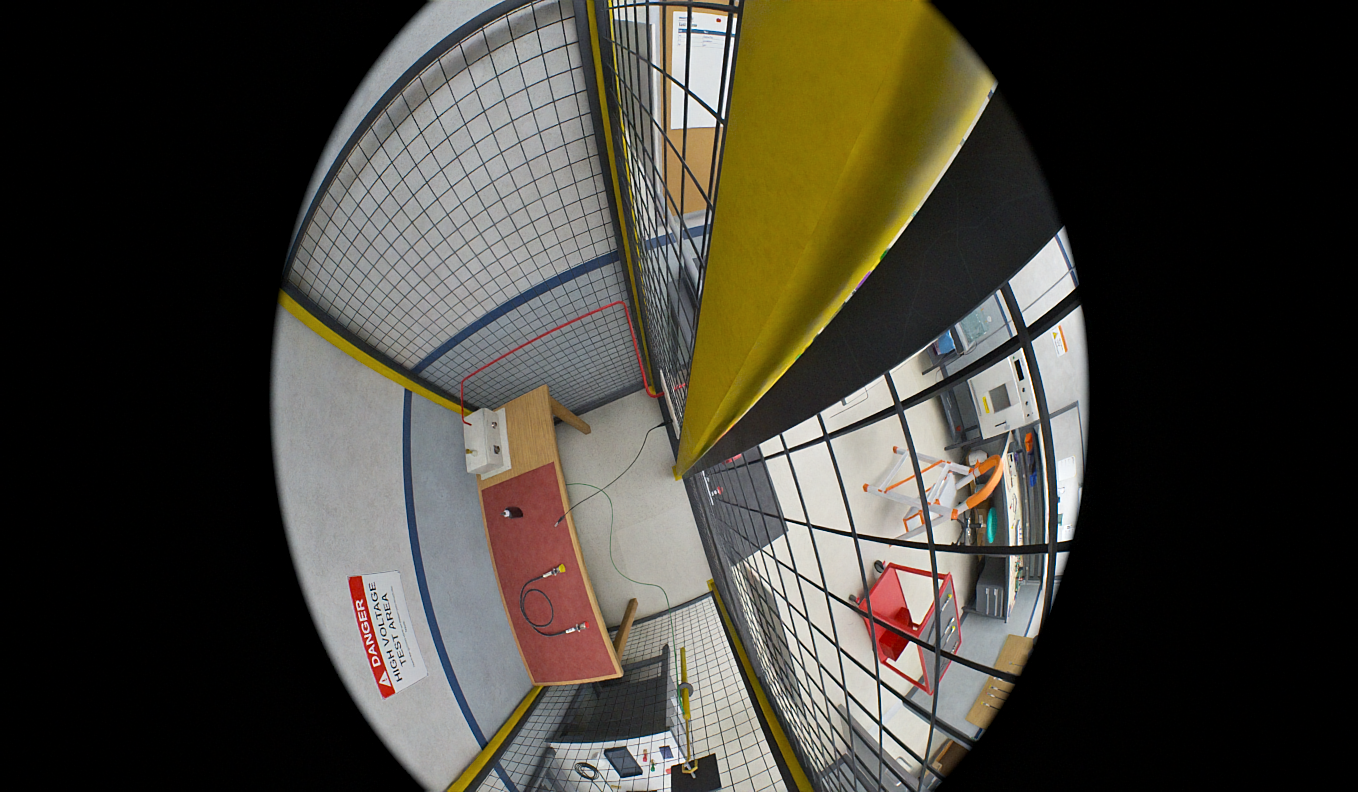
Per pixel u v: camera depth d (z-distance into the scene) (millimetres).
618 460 1847
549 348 1113
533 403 1121
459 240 474
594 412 1934
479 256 557
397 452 563
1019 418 803
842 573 1627
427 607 466
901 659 1295
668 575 1641
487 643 680
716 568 1102
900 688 1171
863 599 1407
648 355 1383
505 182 436
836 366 84
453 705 326
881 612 1335
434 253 444
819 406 101
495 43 159
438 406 886
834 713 1216
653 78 167
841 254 58
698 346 185
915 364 2176
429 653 367
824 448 1906
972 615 1112
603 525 1718
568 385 1499
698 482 768
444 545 691
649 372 1645
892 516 1739
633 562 1657
